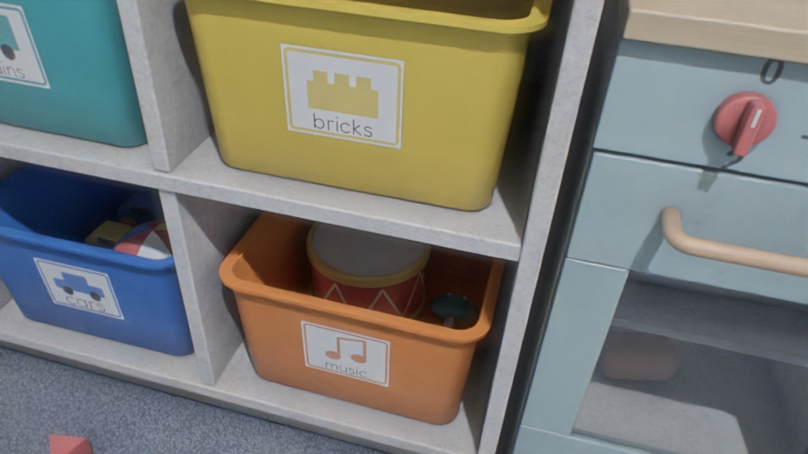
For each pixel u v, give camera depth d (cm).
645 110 39.1
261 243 66.4
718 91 37.3
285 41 43.3
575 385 54.8
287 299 57.4
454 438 64.2
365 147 47.2
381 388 63.5
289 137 48.5
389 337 58.1
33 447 68.9
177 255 57.2
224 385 68.3
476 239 46.5
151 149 50.5
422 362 59.0
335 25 41.6
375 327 57.7
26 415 72.1
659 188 41.9
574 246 46.4
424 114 44.1
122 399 74.6
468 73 41.3
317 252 72.2
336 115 46.0
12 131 56.0
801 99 36.2
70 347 71.6
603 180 42.7
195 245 58.0
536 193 42.6
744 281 44.3
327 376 64.8
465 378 60.7
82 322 71.4
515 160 55.7
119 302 66.9
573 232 45.8
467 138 44.4
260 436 71.4
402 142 46.0
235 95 47.3
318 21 41.8
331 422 65.4
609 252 45.9
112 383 76.4
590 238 45.6
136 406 73.9
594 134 41.4
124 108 51.7
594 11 34.8
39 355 78.8
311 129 47.4
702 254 39.4
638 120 39.6
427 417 64.4
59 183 78.1
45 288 69.0
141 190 91.6
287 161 50.0
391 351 59.3
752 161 39.1
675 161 41.2
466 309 75.1
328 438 71.5
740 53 35.0
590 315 49.8
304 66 44.2
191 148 54.0
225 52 45.2
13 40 49.9
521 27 37.9
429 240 47.7
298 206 49.3
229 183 50.7
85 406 73.5
